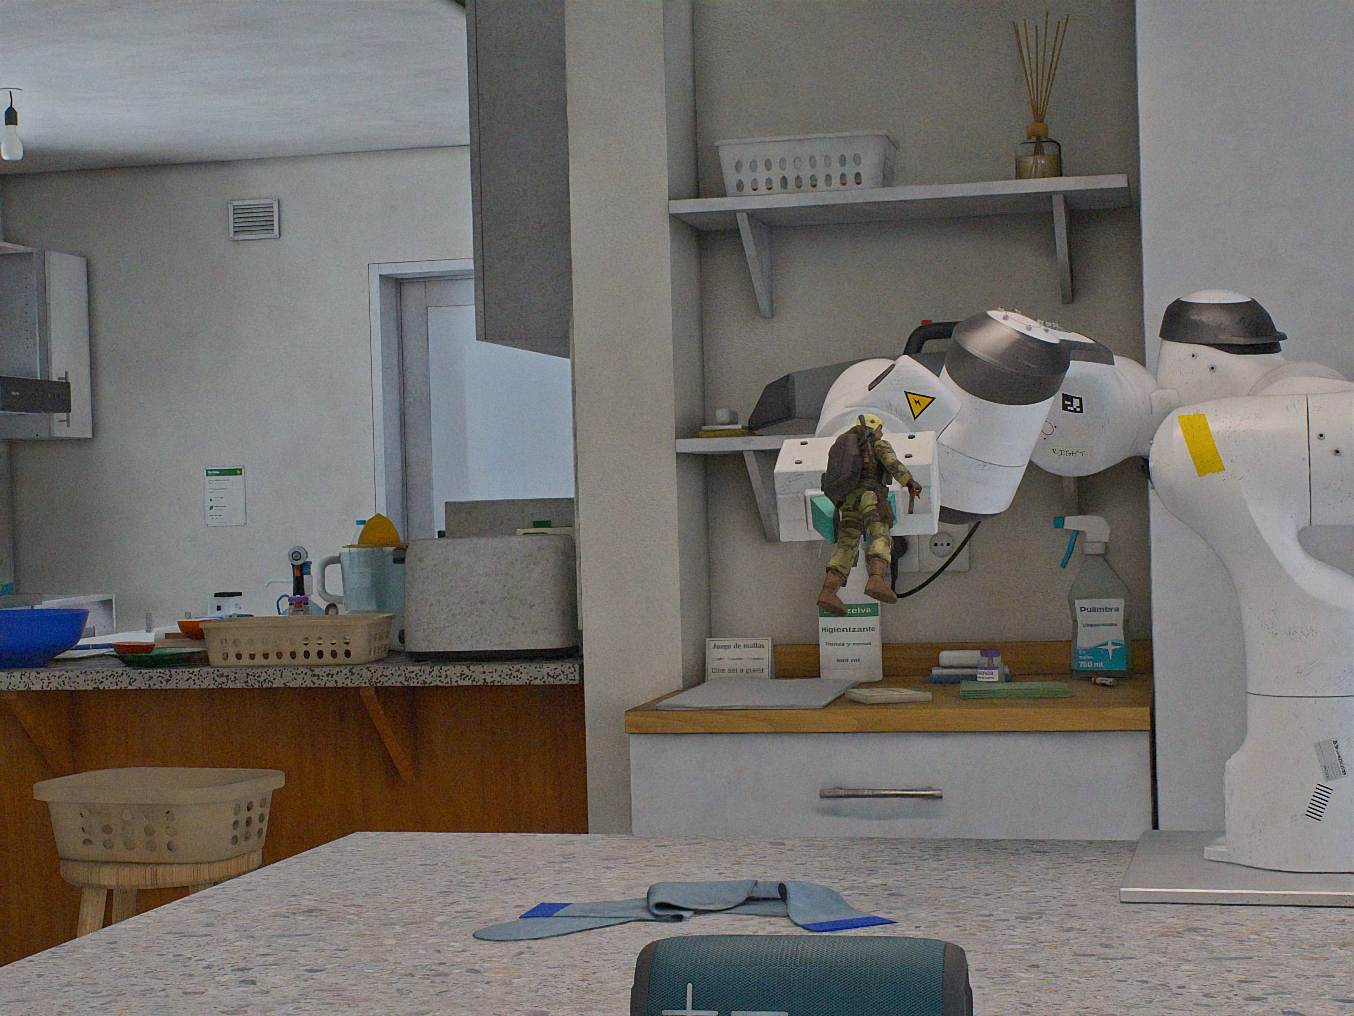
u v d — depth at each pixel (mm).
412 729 3615
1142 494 3392
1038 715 2898
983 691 3047
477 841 2194
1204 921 1690
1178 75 2847
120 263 8720
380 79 7061
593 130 3347
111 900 3748
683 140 3438
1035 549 3428
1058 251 3310
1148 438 2151
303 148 8370
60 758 3715
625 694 3345
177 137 8045
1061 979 1505
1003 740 2923
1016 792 2920
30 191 8801
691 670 3388
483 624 3472
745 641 3412
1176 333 2158
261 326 8595
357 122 7838
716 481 3536
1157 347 2856
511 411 8612
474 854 2113
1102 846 2053
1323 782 1823
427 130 8047
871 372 1912
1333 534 2811
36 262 8454
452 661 3496
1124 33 3392
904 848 2074
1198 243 2844
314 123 7833
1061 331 1971
